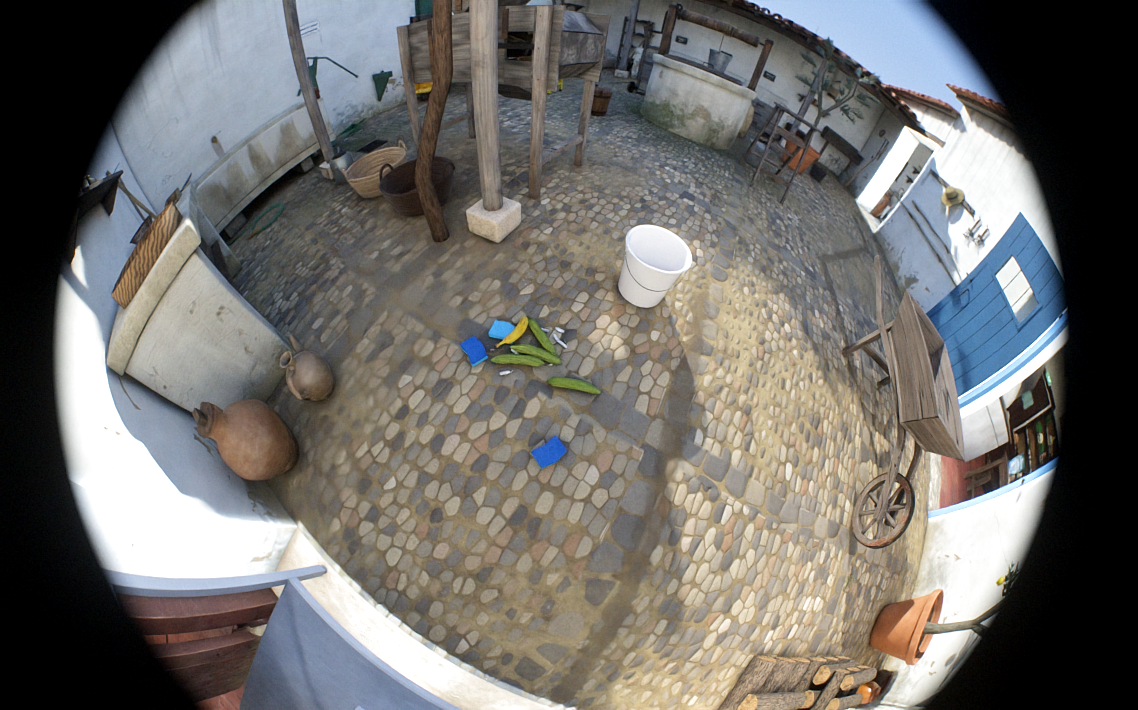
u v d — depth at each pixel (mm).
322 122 1253
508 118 2217
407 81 1114
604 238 1426
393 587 651
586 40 879
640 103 2972
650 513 854
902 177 2502
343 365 987
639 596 718
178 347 376
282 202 1536
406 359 1030
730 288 1367
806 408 1081
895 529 511
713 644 608
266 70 817
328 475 787
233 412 505
